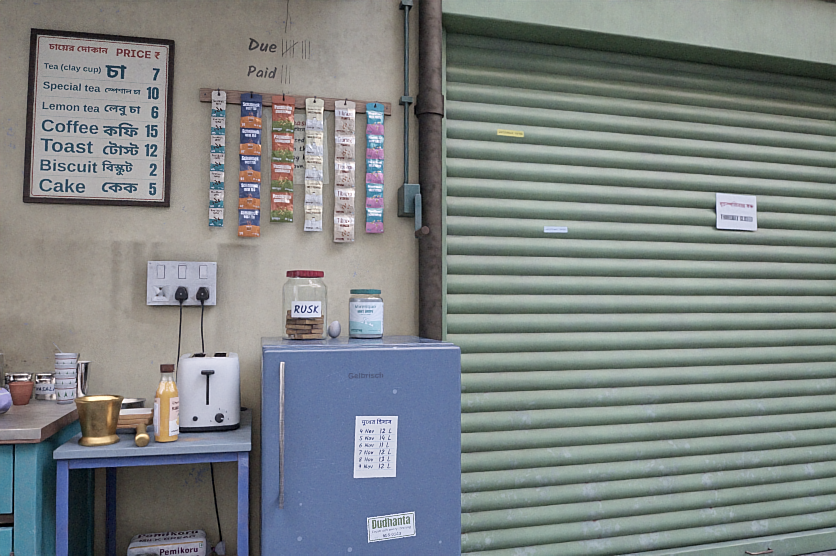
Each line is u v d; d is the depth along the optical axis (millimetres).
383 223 2198
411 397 1589
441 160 2179
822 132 2885
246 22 2115
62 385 1684
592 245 2548
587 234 2545
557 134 2532
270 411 1502
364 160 2192
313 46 2168
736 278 2731
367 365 1565
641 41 2511
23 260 1910
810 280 2831
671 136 2681
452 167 2413
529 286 2468
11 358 1888
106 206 1977
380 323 1936
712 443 2643
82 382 1798
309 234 2132
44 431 1379
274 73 2128
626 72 2627
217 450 1486
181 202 2035
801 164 2851
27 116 1918
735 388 2687
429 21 2179
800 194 2833
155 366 1990
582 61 2588
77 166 1954
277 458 1500
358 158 2187
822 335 2816
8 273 1898
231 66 2095
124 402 1908
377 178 2169
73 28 1978
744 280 2738
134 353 1976
